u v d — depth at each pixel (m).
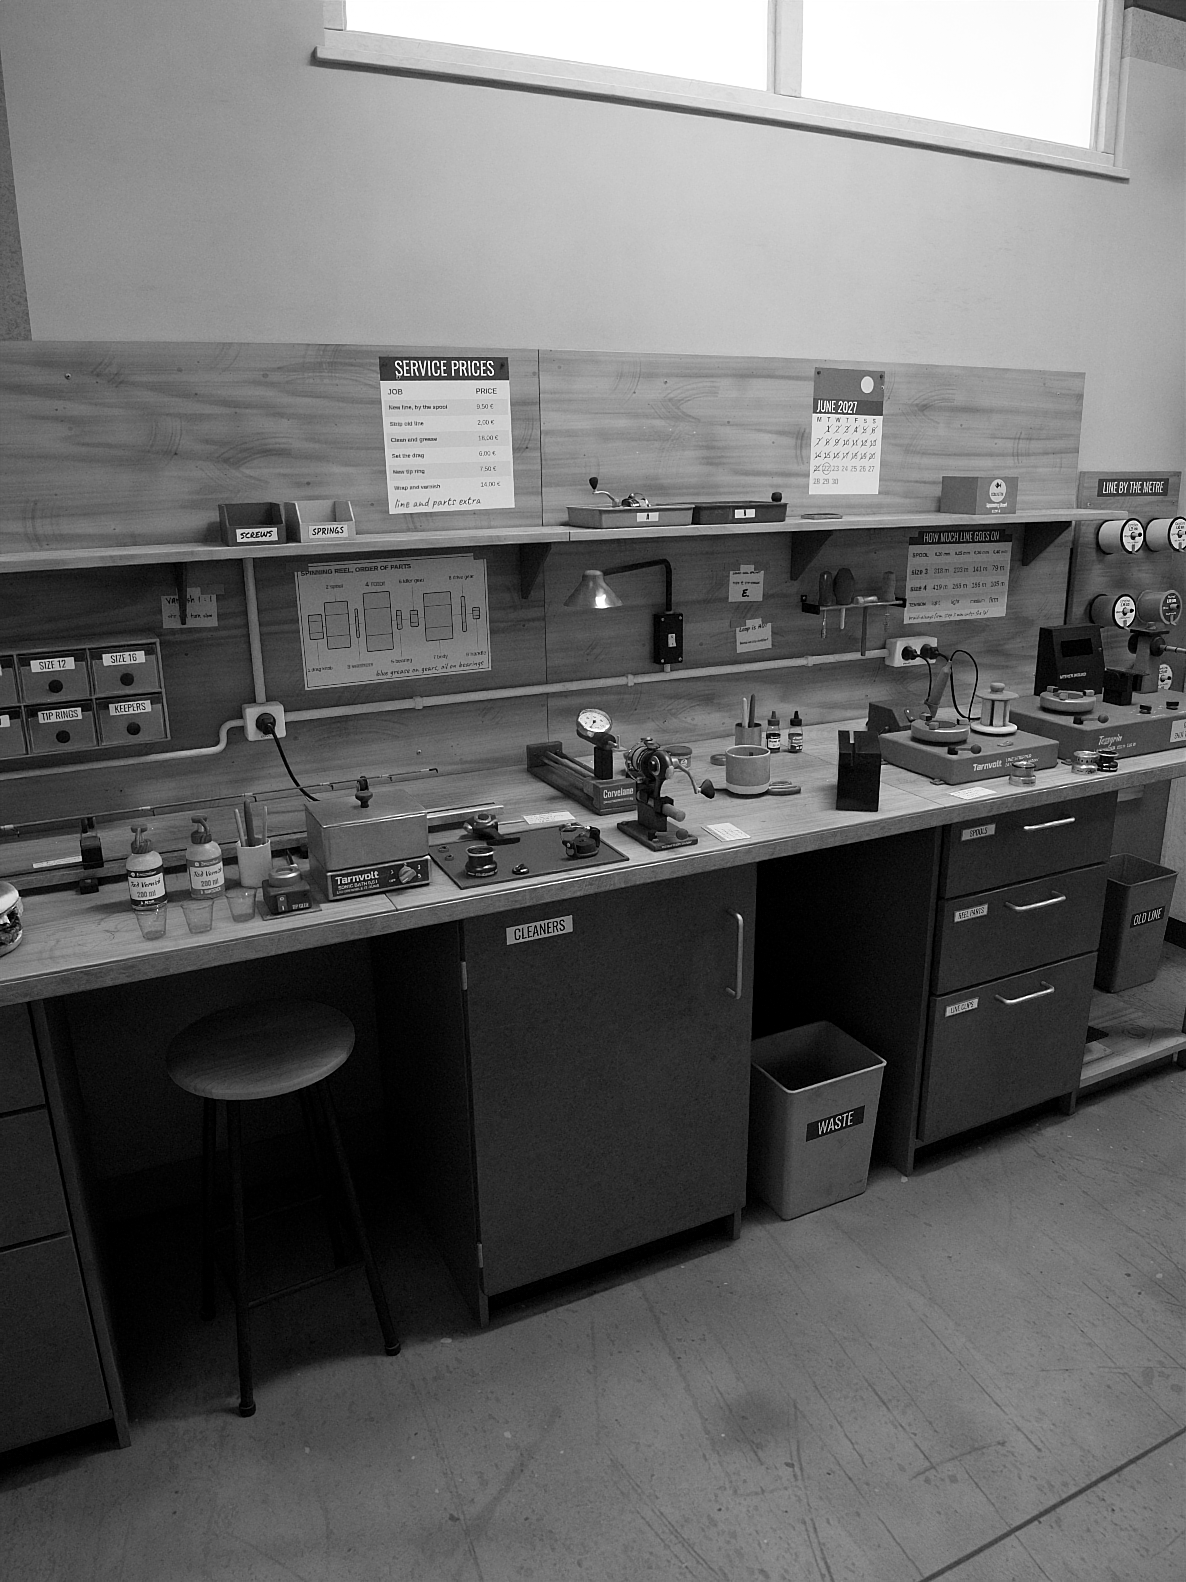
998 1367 1.955
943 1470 1.750
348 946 2.451
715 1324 2.075
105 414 1.960
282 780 2.272
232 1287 1.891
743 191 2.408
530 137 2.180
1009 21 2.674
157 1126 2.359
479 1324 2.071
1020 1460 1.763
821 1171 2.358
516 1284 2.052
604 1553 1.623
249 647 2.176
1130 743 2.494
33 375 1.894
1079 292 2.897
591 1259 2.144
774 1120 2.319
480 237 2.189
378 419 2.174
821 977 2.694
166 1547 1.628
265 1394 1.918
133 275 1.939
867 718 2.906
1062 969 2.521
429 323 2.189
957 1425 1.836
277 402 2.084
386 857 1.759
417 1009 2.148
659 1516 1.683
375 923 1.704
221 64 1.911
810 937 2.714
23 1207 1.606
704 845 1.975
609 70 2.237
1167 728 2.540
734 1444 1.811
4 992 1.487
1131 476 3.119
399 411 2.187
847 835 2.080
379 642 2.288
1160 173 2.920
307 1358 2.000
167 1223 2.365
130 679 1.953
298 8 1.940
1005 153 2.666
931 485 2.813
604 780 2.176
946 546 2.884
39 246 1.863
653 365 2.399
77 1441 1.800
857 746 2.164
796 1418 1.860
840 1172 2.386
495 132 2.148
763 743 2.666
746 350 2.510
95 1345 1.721
